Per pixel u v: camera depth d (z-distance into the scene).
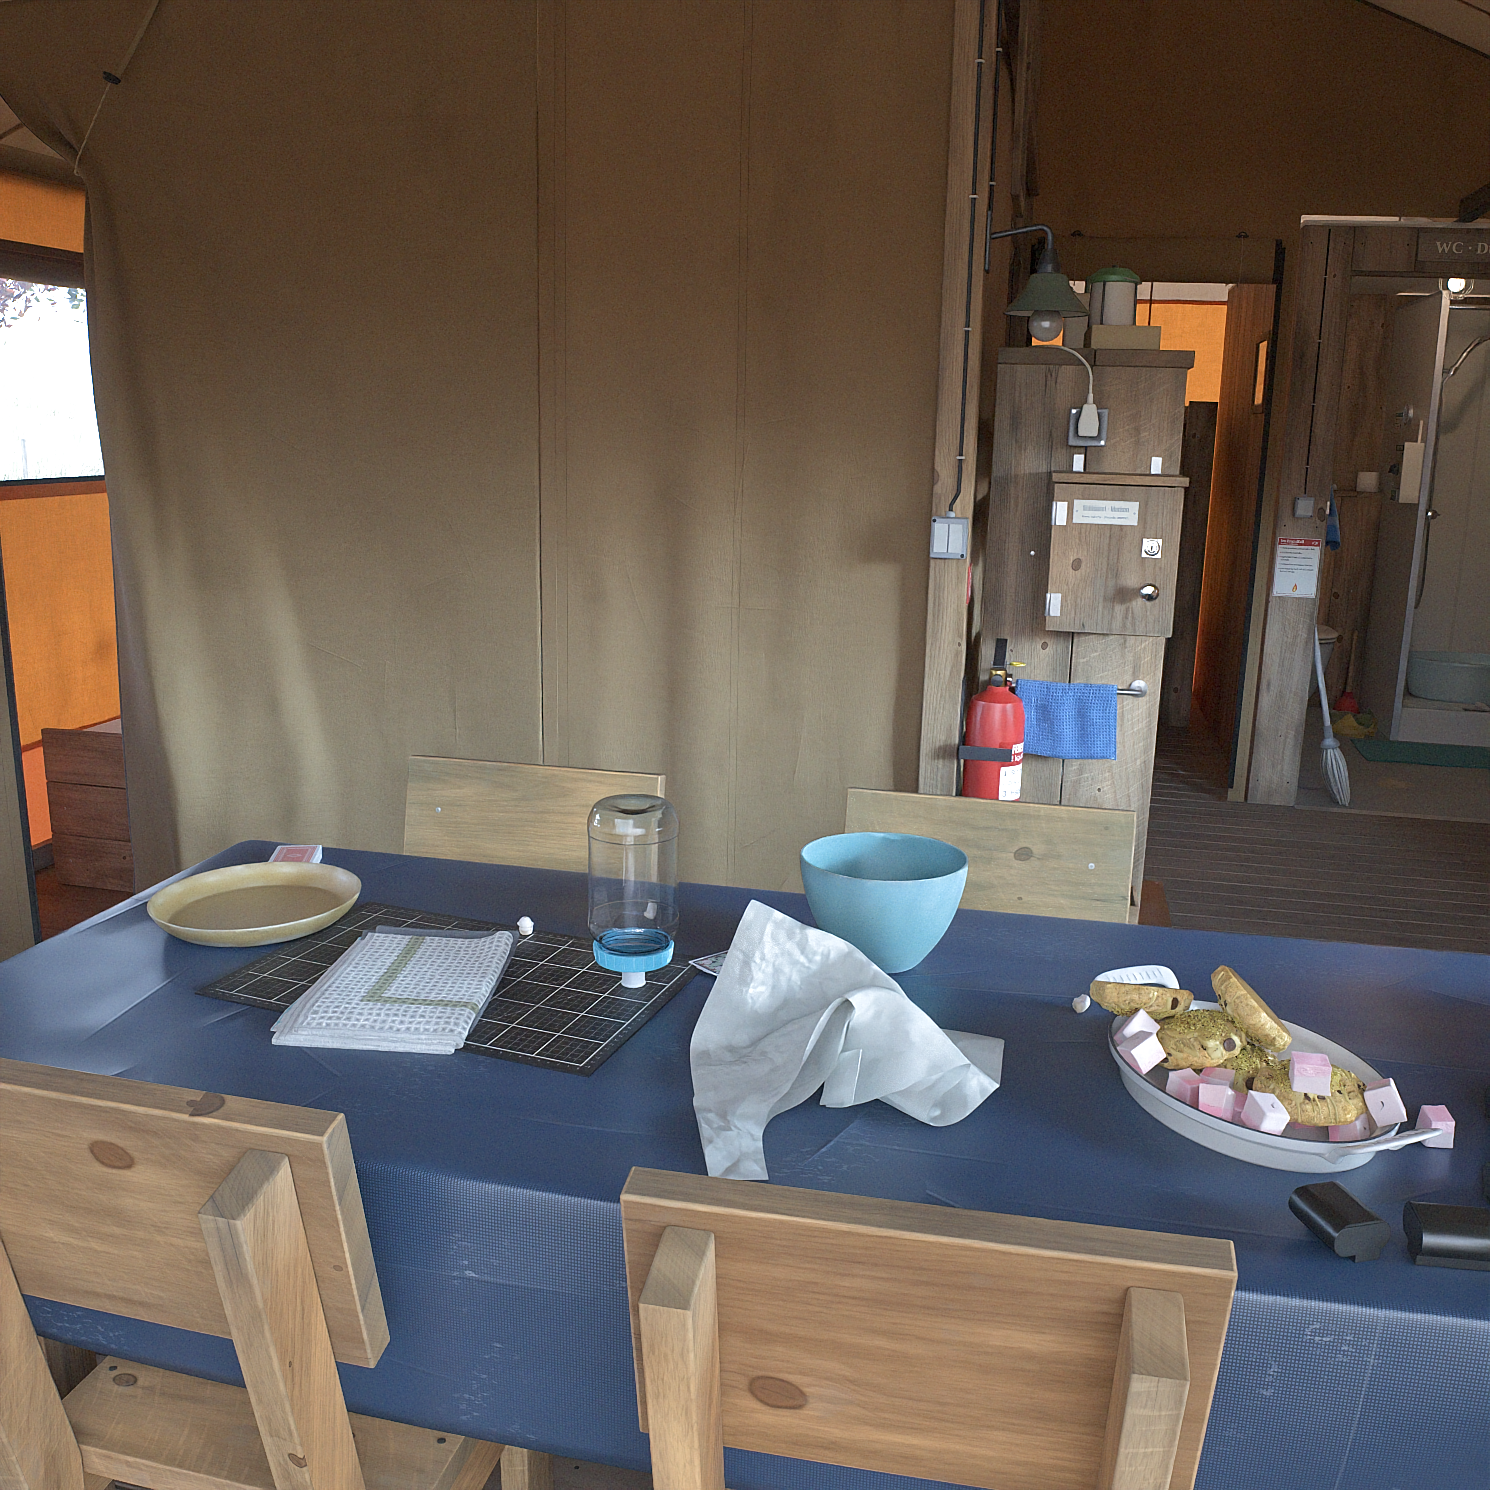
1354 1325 0.899
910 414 2.411
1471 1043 1.304
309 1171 0.926
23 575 3.952
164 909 1.557
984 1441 0.879
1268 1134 1.058
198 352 2.727
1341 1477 0.926
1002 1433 0.873
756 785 2.642
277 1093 1.163
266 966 1.429
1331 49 4.458
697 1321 0.811
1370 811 5.001
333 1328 0.993
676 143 2.401
